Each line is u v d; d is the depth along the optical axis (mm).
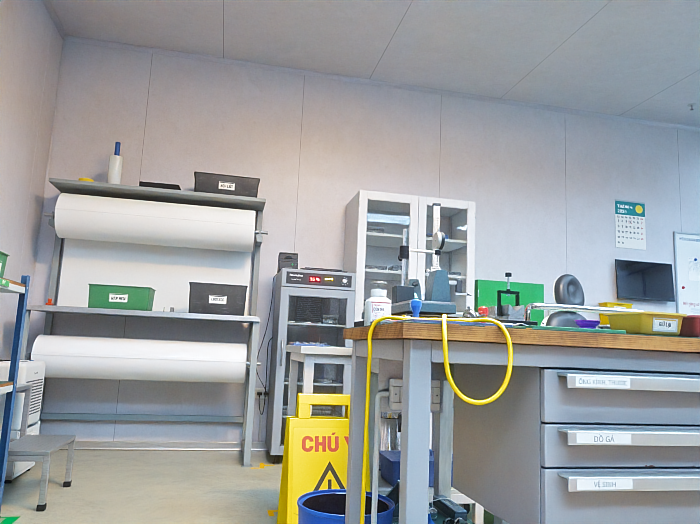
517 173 4765
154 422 3898
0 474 2332
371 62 4286
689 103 4732
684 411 1083
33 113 3628
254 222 3860
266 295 4178
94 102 4095
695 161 5180
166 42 4128
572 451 1022
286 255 3854
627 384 1025
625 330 1131
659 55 4010
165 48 4214
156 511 2489
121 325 3935
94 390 3843
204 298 3589
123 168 4077
